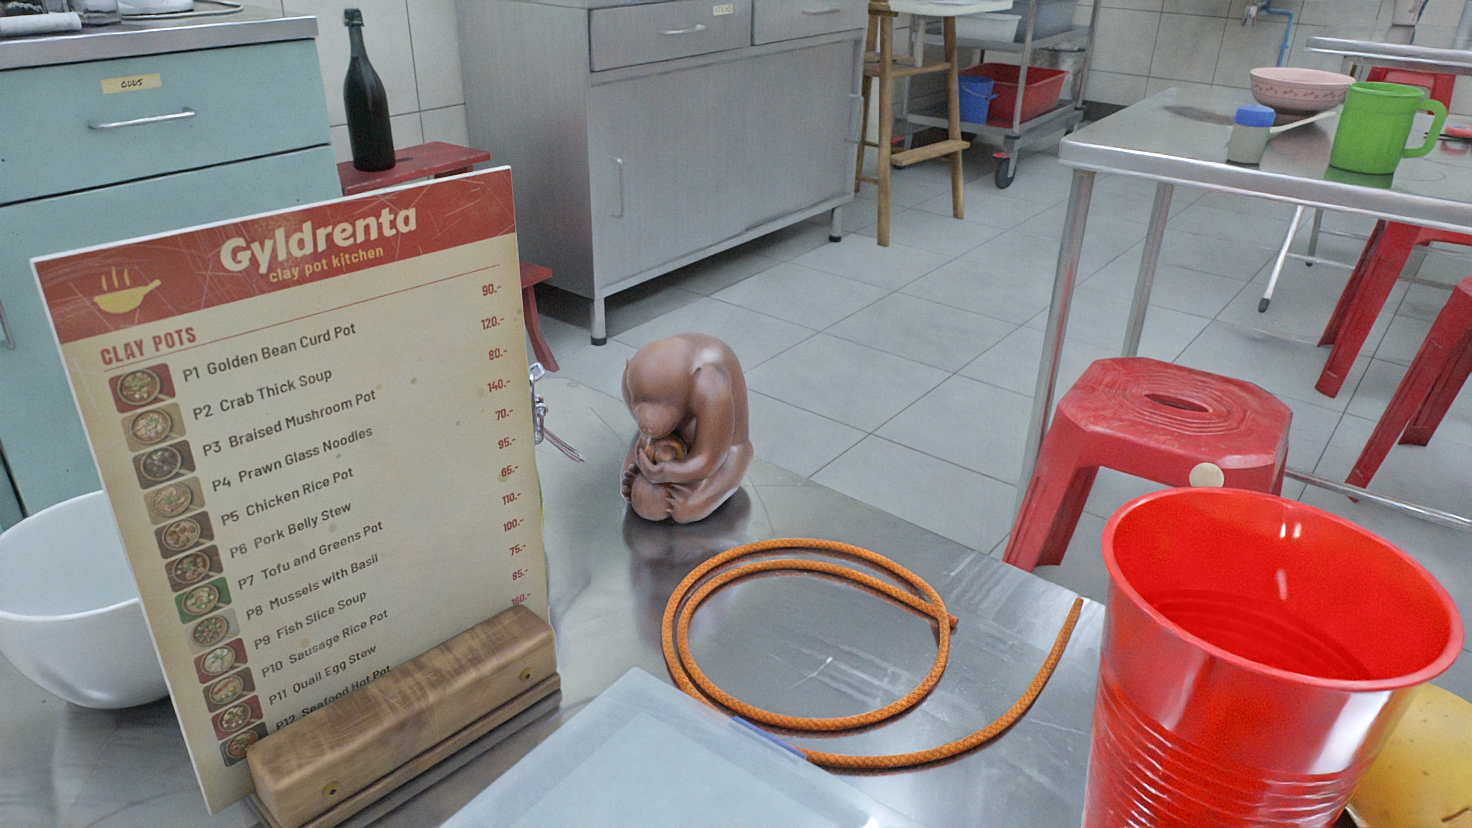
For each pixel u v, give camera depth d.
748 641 0.461
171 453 0.305
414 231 0.339
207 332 0.300
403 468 0.368
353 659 0.381
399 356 0.351
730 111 2.679
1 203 1.428
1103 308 2.880
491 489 0.402
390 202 0.329
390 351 0.348
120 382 0.287
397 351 0.350
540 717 0.417
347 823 0.368
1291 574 0.329
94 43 1.450
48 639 0.368
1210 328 2.763
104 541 0.447
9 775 0.384
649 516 0.538
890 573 0.509
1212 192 4.033
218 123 1.632
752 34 2.645
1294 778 0.273
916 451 2.126
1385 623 0.303
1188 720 0.278
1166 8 4.836
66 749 0.396
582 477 0.585
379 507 0.366
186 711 0.338
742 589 0.495
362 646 0.382
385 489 0.365
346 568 0.365
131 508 0.302
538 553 0.434
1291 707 0.259
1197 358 2.582
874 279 3.055
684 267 3.116
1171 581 0.342
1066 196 3.934
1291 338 2.715
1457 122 1.584
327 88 2.226
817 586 0.498
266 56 1.661
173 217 1.621
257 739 0.362
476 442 0.388
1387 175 1.267
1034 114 4.228
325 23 2.178
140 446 0.297
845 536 0.537
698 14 2.439
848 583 0.501
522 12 2.277
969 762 0.400
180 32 1.537
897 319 2.775
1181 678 0.274
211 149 1.636
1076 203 1.464
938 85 4.481
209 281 0.296
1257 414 1.331
